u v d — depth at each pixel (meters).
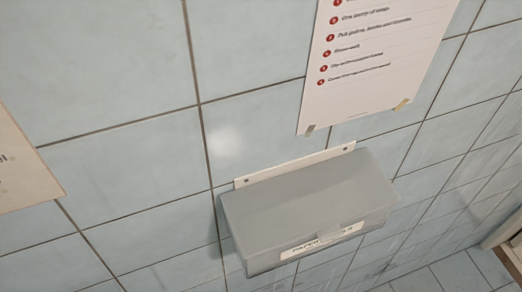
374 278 1.661
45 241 0.609
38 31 0.365
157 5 0.390
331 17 0.483
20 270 0.642
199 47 0.446
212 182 0.661
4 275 0.636
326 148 0.717
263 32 0.464
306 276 1.269
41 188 0.516
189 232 0.760
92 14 0.372
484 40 0.648
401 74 0.629
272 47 0.487
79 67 0.408
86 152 0.502
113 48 0.407
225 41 0.453
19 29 0.357
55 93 0.421
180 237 0.761
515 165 1.220
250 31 0.456
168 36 0.420
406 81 0.649
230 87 0.511
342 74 0.573
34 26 0.360
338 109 0.636
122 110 0.472
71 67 0.405
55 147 0.476
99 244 0.673
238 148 0.617
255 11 0.438
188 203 0.681
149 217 0.668
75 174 0.524
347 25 0.503
